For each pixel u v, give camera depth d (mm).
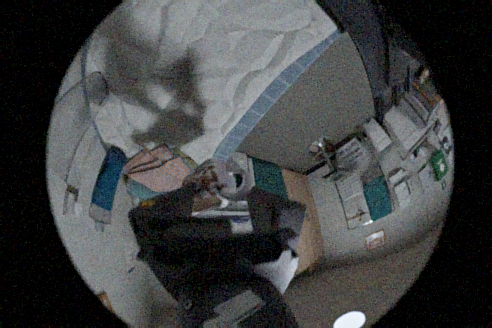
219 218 51
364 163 1478
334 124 1362
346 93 918
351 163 1719
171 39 56
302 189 2203
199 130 176
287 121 1303
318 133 1515
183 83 107
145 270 575
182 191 85
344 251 1289
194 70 97
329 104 1080
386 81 62
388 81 58
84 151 121
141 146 177
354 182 1322
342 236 1467
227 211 1066
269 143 1624
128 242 449
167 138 177
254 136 1476
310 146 1754
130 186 283
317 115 1230
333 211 1819
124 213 493
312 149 1825
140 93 95
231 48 83
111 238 245
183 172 247
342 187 1484
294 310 530
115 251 232
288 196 1856
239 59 95
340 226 1584
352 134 1561
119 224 388
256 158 1869
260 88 129
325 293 656
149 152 187
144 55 57
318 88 918
